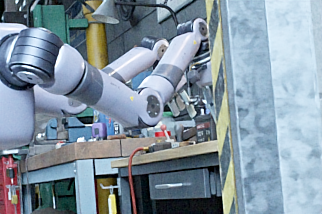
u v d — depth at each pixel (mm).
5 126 1980
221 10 1591
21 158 4699
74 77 1944
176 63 2245
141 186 5039
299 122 1288
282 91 1286
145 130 3748
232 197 1574
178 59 2253
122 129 3644
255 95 1431
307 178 1283
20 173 4724
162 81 2189
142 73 3928
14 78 1946
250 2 1446
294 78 1294
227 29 1568
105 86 2023
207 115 2530
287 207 1269
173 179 2643
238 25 1436
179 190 2594
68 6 7123
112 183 5255
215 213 4160
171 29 4647
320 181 1288
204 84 2380
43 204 5373
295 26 1303
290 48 1297
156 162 2806
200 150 2343
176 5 4518
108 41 5937
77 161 3346
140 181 5041
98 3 5340
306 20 1309
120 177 3245
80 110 2424
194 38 2307
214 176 2415
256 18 1446
